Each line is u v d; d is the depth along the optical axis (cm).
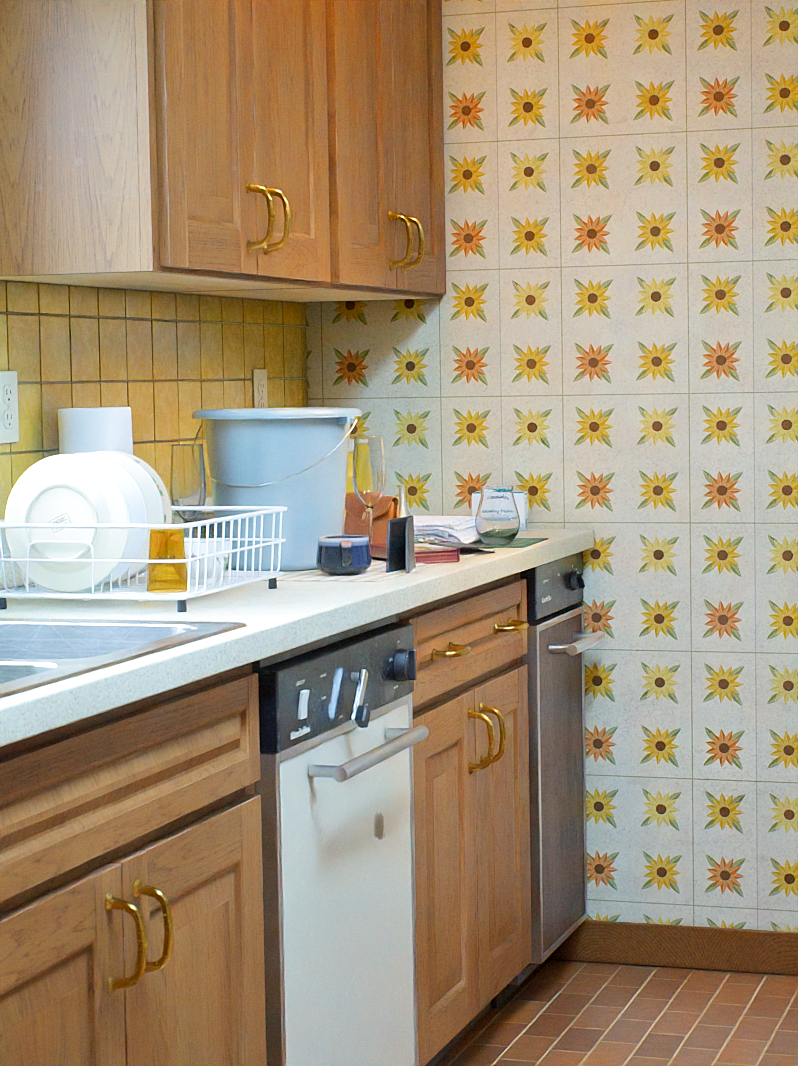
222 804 293.8
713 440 462.2
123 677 252.4
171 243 339.6
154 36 337.5
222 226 358.8
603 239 466.4
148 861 267.4
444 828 382.2
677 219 461.3
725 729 465.5
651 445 466.2
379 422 484.1
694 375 462.5
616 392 467.7
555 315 470.6
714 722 466.1
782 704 461.5
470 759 396.6
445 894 382.9
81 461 322.8
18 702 229.6
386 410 483.4
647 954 472.7
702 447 463.0
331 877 325.6
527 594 435.7
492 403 476.1
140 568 333.5
